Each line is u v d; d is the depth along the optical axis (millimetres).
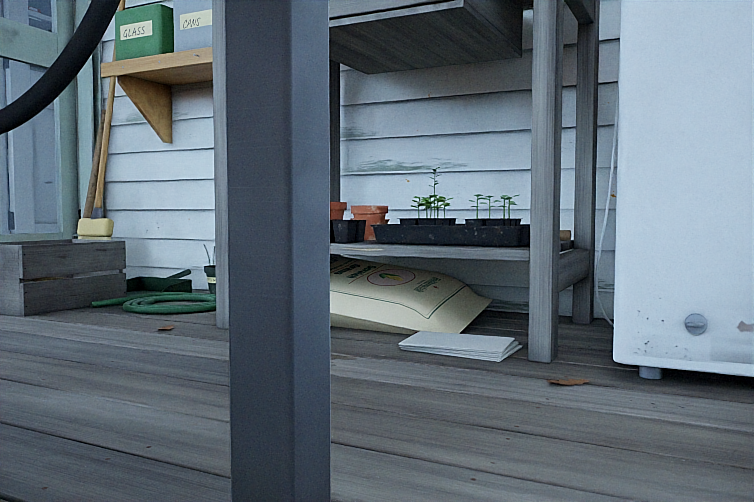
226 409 947
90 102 2562
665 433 846
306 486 259
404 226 1440
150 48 2138
